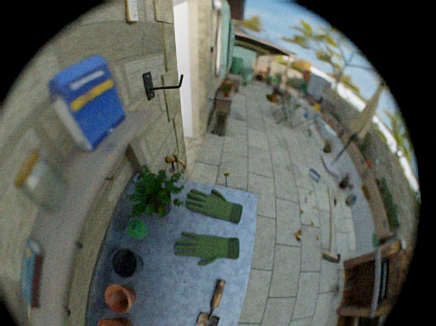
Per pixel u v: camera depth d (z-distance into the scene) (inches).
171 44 14.55
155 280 17.46
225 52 49.38
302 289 41.78
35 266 3.27
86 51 3.74
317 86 81.12
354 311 17.63
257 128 93.45
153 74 16.44
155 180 16.66
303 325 32.05
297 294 41.06
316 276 43.49
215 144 81.89
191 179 69.13
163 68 18.04
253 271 48.43
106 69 5.17
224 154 77.65
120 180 18.94
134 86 13.99
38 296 2.64
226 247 19.13
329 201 62.67
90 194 6.79
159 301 15.93
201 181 68.51
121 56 8.30
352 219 55.41
